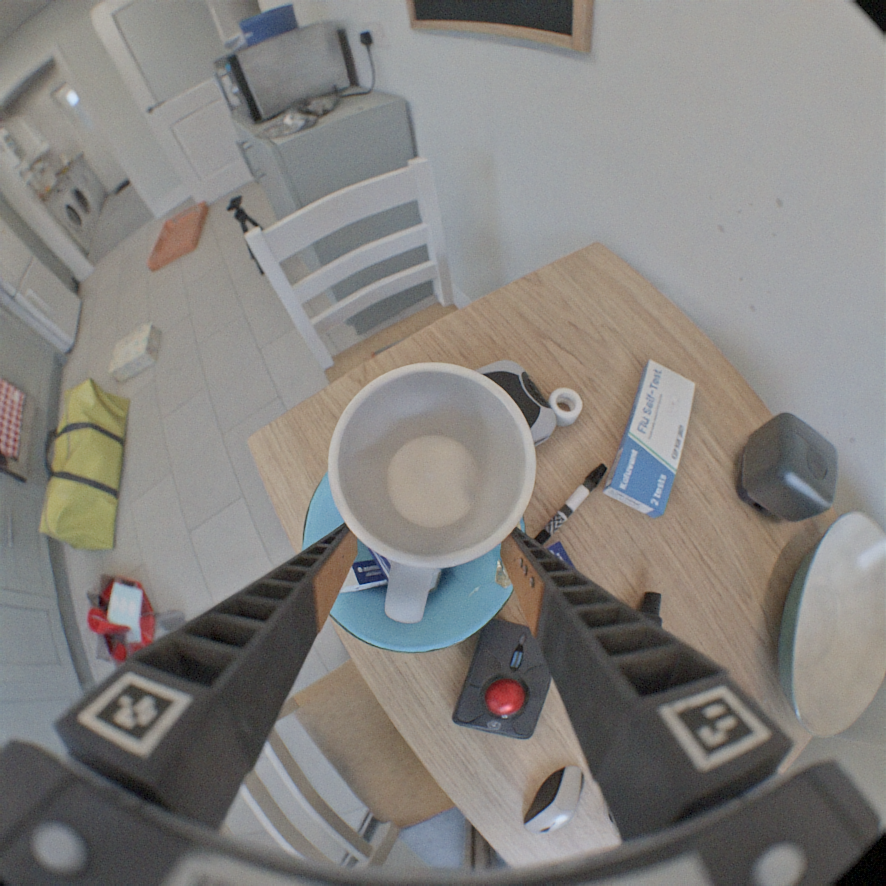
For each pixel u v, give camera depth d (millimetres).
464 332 515
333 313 781
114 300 2027
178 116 1558
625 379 455
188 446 1399
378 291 803
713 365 444
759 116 189
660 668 54
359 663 362
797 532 326
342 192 585
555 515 390
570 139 484
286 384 1444
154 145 1923
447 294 880
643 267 542
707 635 310
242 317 1652
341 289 1240
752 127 208
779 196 239
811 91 103
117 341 1806
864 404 242
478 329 514
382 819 464
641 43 238
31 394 1351
